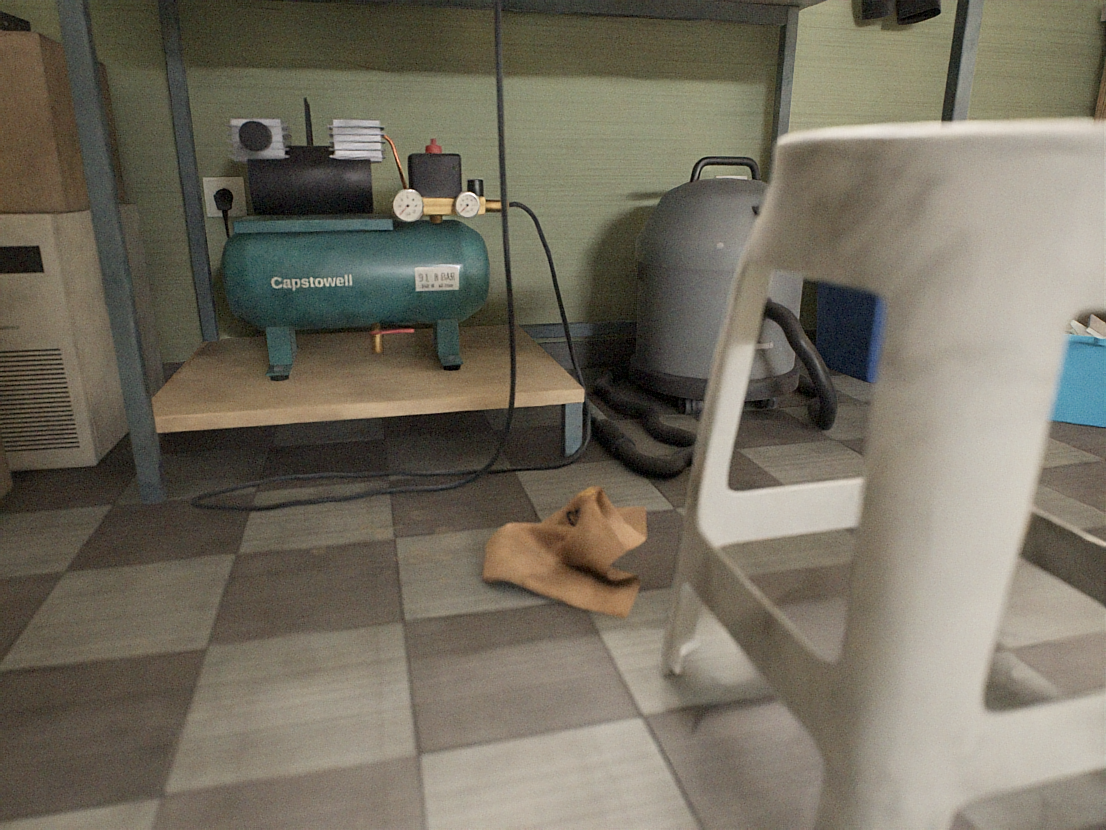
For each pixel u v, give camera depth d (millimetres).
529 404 1224
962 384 387
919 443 402
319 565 929
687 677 724
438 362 1406
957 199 391
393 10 1534
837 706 461
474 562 937
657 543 986
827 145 448
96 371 1238
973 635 407
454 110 1620
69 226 1163
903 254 409
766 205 537
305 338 1607
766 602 542
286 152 1239
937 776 429
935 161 397
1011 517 392
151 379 1514
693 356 1428
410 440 1361
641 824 559
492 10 1578
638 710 681
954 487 393
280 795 583
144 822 557
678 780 600
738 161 1455
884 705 430
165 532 1011
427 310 1334
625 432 1406
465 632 794
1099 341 1374
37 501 1104
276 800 579
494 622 812
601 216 1767
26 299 1121
